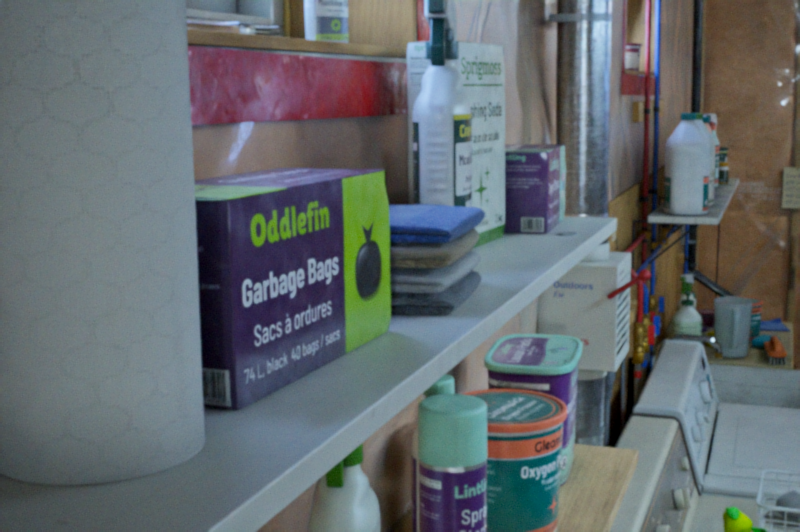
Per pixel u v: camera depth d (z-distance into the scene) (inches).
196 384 21.11
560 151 55.74
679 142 118.82
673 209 120.17
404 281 33.50
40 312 18.95
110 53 18.53
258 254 24.34
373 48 45.12
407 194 51.54
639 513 71.84
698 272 188.79
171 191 19.86
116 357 19.34
